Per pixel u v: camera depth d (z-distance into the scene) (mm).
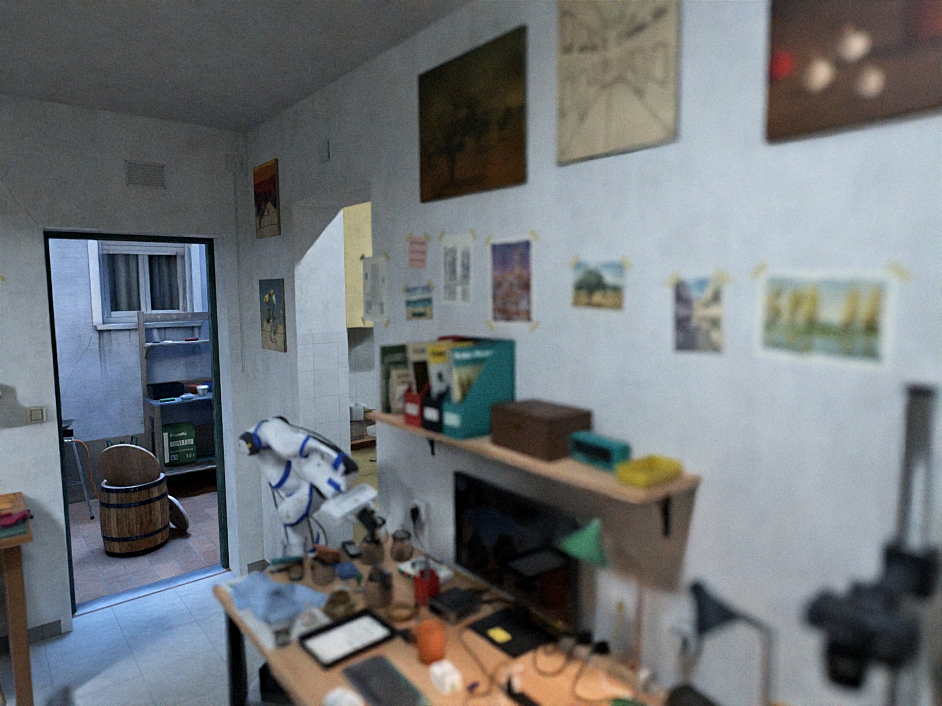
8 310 2950
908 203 1109
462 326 2144
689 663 1527
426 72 2175
